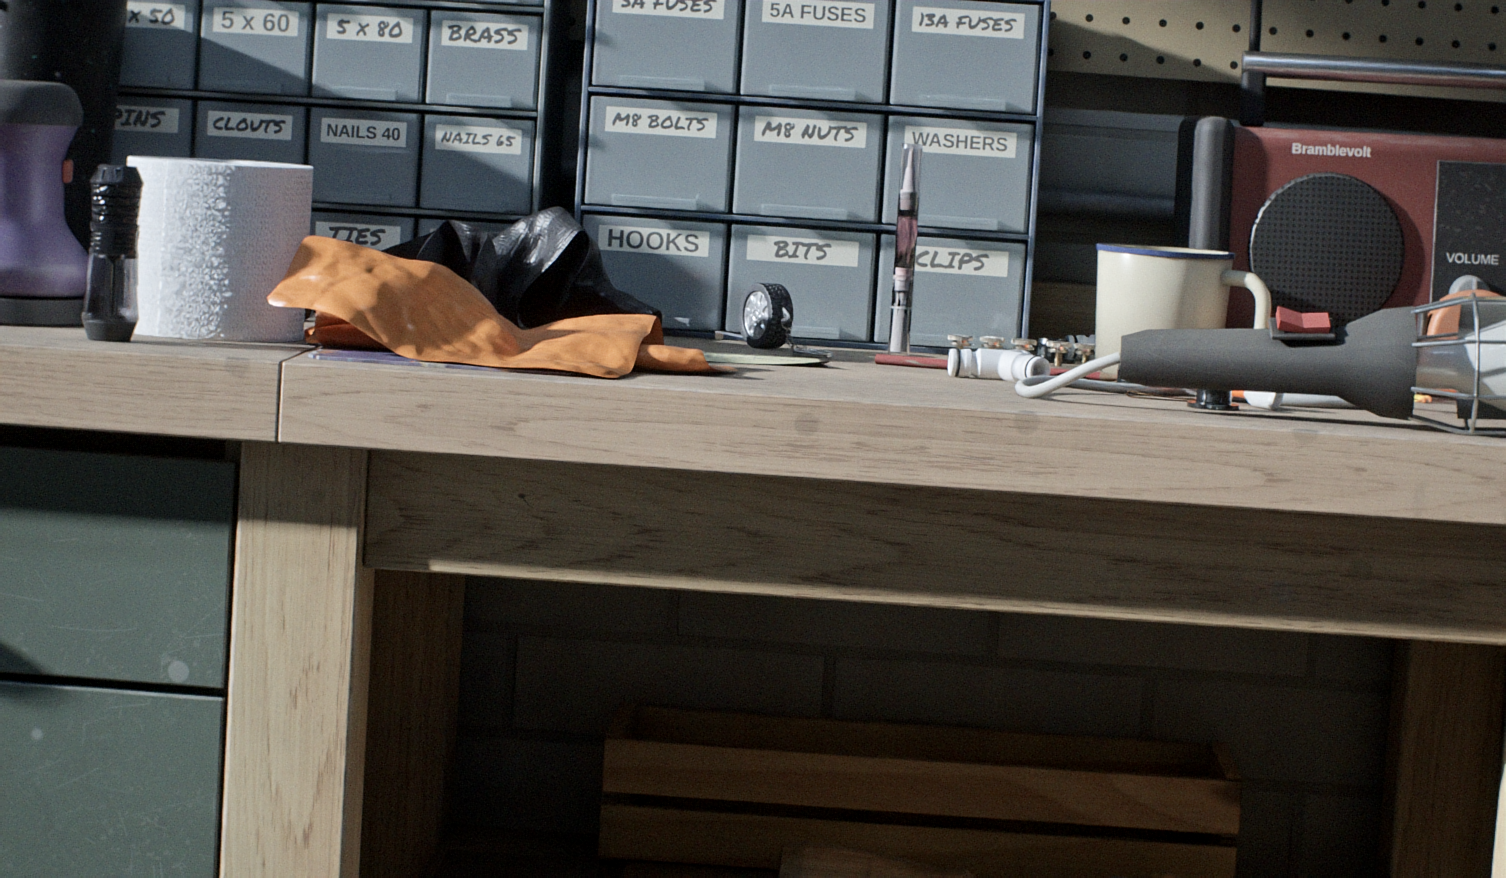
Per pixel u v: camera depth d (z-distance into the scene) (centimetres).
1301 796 276.1
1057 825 271.7
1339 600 216.5
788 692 276.7
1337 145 253.9
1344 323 254.7
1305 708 275.5
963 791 257.5
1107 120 272.6
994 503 216.7
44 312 227.8
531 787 277.9
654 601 276.5
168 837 219.1
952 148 254.6
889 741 271.6
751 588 217.5
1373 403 215.7
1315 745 275.7
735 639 276.5
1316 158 254.0
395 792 269.0
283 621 217.6
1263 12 269.1
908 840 257.9
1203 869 257.4
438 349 218.6
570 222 239.4
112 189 218.4
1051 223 273.3
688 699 277.0
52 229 230.1
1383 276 254.4
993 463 212.5
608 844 258.6
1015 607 217.1
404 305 219.7
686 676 276.9
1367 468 211.8
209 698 218.4
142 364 213.6
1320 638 275.1
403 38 255.3
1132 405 221.6
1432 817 266.6
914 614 275.9
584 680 277.1
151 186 226.0
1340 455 211.8
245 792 218.5
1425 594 216.3
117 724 218.6
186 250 225.2
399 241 256.5
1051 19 269.6
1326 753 275.8
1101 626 275.5
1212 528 216.4
